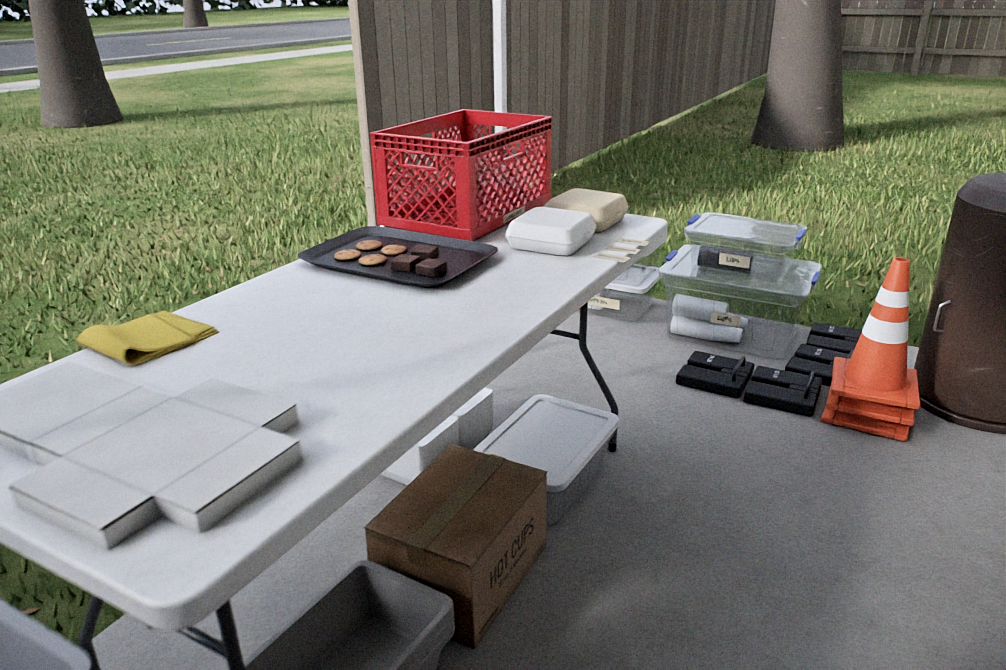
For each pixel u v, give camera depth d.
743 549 2.073
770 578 1.972
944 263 2.607
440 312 1.693
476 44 5.222
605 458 2.472
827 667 1.716
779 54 7.407
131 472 1.090
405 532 1.770
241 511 1.064
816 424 2.645
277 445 1.149
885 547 2.074
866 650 1.759
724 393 2.827
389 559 1.789
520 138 2.241
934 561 2.023
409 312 1.695
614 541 2.107
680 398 2.818
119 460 1.117
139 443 1.158
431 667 1.681
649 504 2.254
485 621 1.800
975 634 1.798
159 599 0.914
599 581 1.968
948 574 1.978
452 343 1.549
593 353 3.163
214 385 1.323
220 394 1.294
